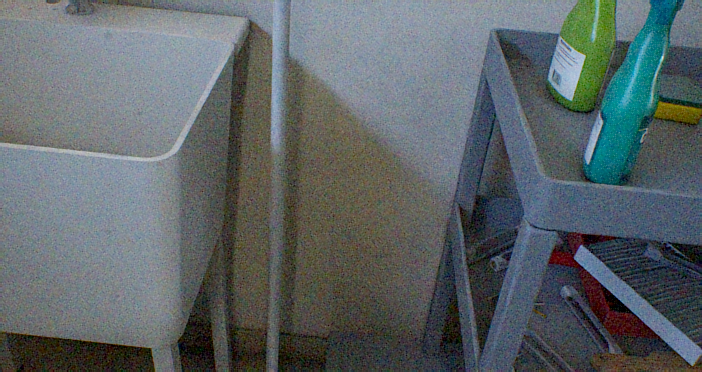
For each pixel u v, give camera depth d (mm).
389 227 1377
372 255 1423
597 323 1011
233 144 1289
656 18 668
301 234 1404
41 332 934
